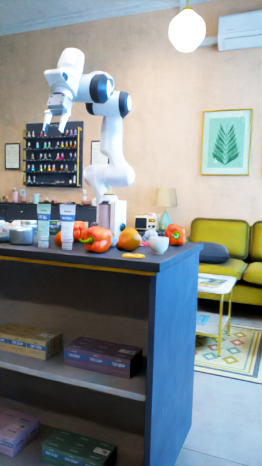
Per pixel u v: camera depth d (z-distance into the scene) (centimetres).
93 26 438.7
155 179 423.4
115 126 185.6
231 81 386.2
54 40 459.0
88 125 449.8
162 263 102.9
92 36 440.0
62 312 145.1
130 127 430.2
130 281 133.6
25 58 476.1
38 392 152.0
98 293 138.7
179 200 414.8
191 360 149.7
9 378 157.0
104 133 186.2
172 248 131.7
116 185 186.1
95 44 439.3
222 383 212.5
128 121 430.6
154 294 103.4
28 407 154.4
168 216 403.6
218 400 194.3
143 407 135.1
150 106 419.8
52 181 471.8
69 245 119.9
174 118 410.7
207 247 335.2
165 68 410.6
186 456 151.3
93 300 139.7
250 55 377.8
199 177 405.0
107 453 126.5
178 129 409.9
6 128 494.2
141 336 133.5
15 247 122.3
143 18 416.0
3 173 501.0
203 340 275.2
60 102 128.9
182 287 129.6
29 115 479.6
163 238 115.7
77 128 453.7
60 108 130.5
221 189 397.3
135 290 133.1
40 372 119.9
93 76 139.8
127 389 109.9
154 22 411.7
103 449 128.4
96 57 440.0
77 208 423.5
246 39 361.6
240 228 366.4
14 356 129.9
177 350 128.4
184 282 131.7
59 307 145.5
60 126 127.7
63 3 419.0
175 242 138.4
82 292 141.2
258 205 384.7
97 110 180.8
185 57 401.8
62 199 470.0
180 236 138.4
